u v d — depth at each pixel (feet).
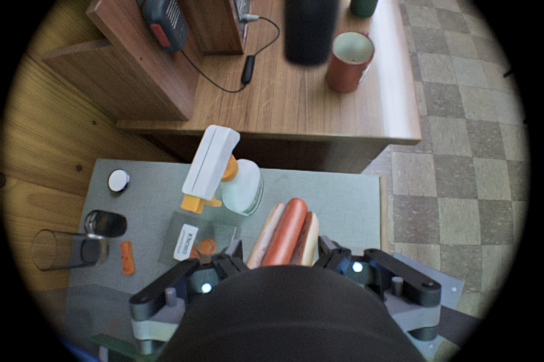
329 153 2.080
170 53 1.347
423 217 3.514
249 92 1.674
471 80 4.083
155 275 1.345
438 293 0.278
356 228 1.287
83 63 1.094
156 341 0.306
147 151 2.288
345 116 1.527
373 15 1.758
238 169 0.900
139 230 1.440
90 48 0.994
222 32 1.580
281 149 2.104
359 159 2.147
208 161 0.715
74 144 1.459
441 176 3.656
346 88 1.513
